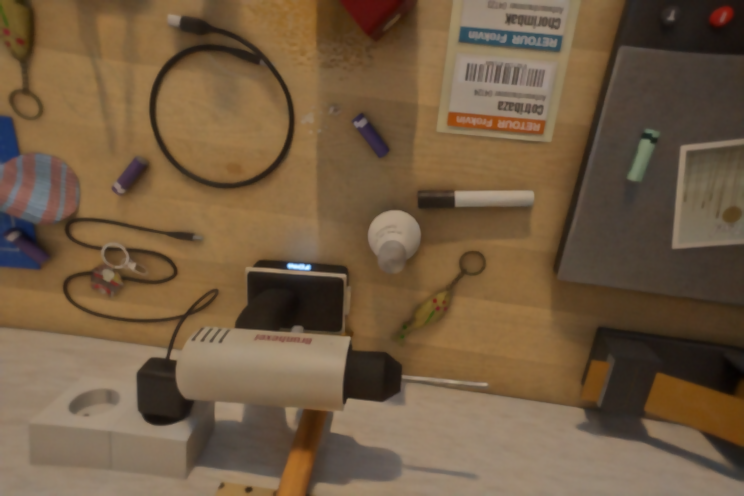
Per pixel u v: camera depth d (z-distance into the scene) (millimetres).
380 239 474
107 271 582
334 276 528
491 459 505
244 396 394
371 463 478
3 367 550
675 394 516
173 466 429
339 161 528
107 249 574
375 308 582
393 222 493
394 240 465
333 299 532
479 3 469
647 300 558
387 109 507
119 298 598
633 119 467
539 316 573
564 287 559
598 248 509
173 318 598
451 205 517
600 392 533
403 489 453
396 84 499
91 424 425
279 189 542
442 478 472
